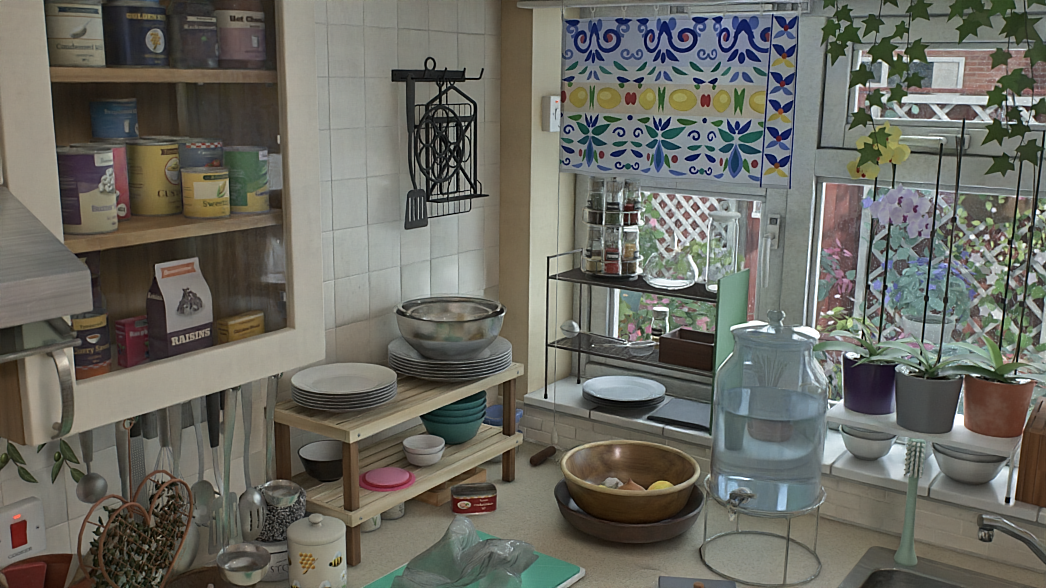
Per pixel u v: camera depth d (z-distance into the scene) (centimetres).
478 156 242.3
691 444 230.3
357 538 190.8
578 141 238.5
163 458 169.5
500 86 246.0
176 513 153.1
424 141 225.5
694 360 229.4
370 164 212.3
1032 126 201.7
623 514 197.4
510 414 228.1
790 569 192.3
